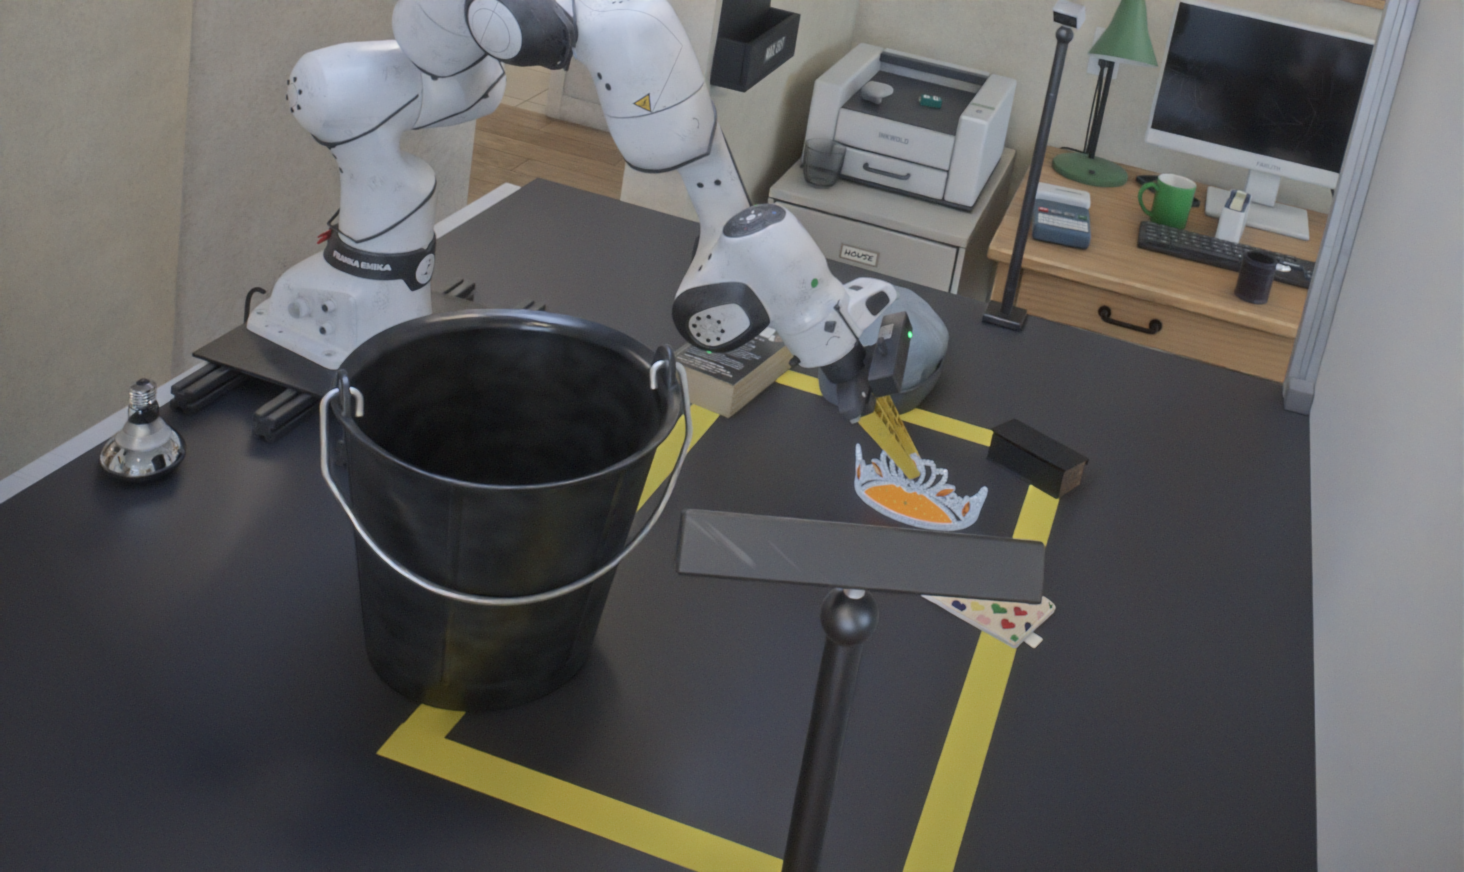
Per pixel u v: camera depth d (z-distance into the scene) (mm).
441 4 1552
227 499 1515
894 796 1284
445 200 3875
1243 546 1764
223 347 1726
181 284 2872
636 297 2112
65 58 2408
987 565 675
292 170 3153
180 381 1653
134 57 2567
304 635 1347
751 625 1469
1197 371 2200
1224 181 3365
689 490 1674
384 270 1729
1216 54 3109
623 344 1446
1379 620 1280
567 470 1470
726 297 1555
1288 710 1488
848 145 3098
